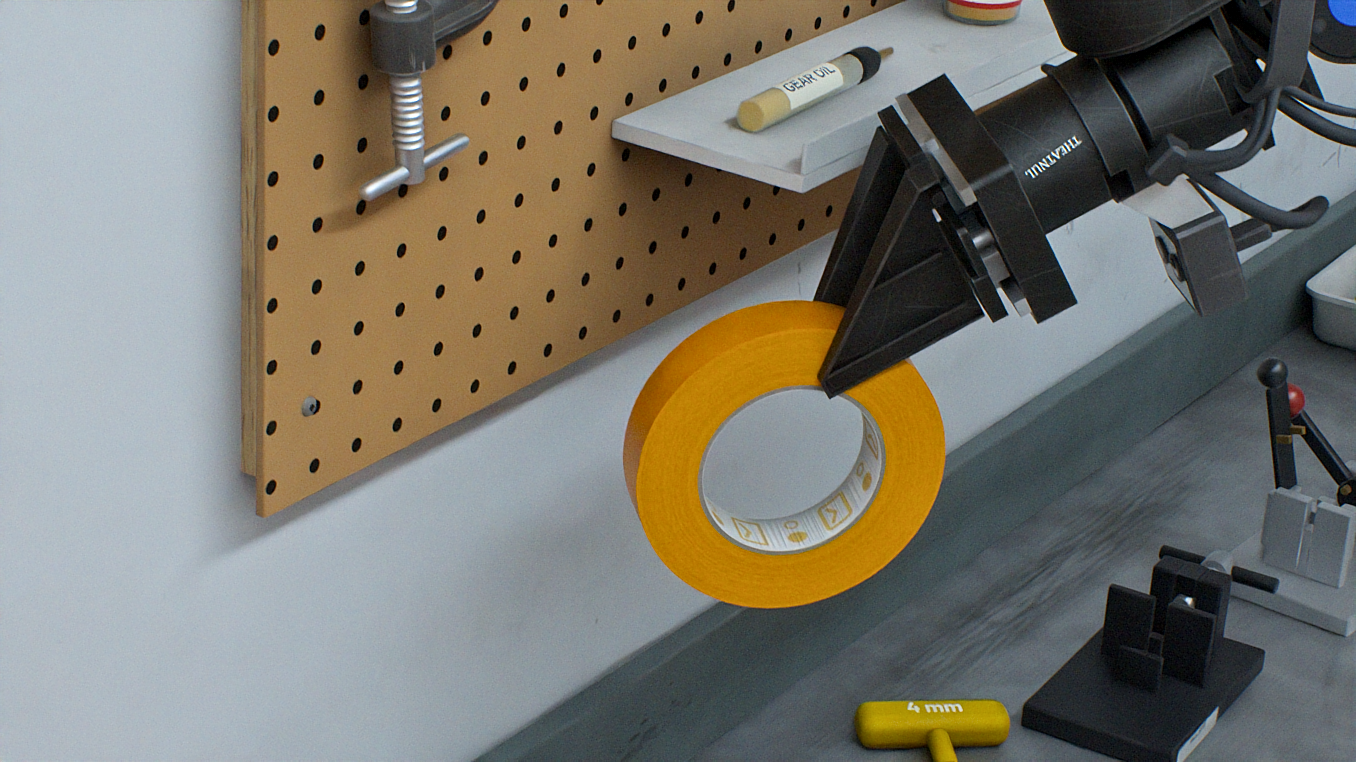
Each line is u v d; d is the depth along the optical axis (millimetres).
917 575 1685
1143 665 1581
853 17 1441
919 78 1368
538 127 1247
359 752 1308
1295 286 2061
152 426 1131
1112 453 1873
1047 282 1193
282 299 1138
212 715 1212
